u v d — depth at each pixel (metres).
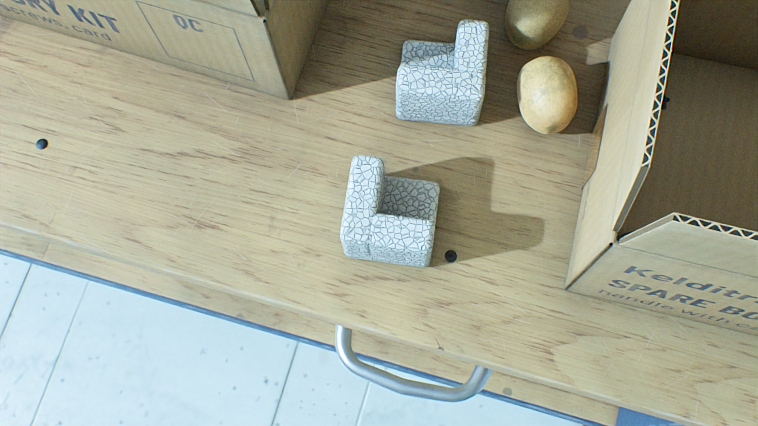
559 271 0.530
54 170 0.562
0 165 0.565
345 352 0.604
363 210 0.494
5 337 1.398
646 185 0.541
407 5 0.592
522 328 0.520
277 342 1.381
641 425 0.996
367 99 0.571
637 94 0.416
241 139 0.565
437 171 0.553
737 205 0.535
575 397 1.136
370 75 0.576
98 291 1.417
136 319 1.400
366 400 1.348
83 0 0.519
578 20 0.584
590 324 0.520
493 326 0.521
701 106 0.556
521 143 0.557
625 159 0.409
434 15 0.589
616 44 0.543
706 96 0.558
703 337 0.515
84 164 0.563
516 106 0.566
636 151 0.357
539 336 0.518
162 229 0.547
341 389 1.354
